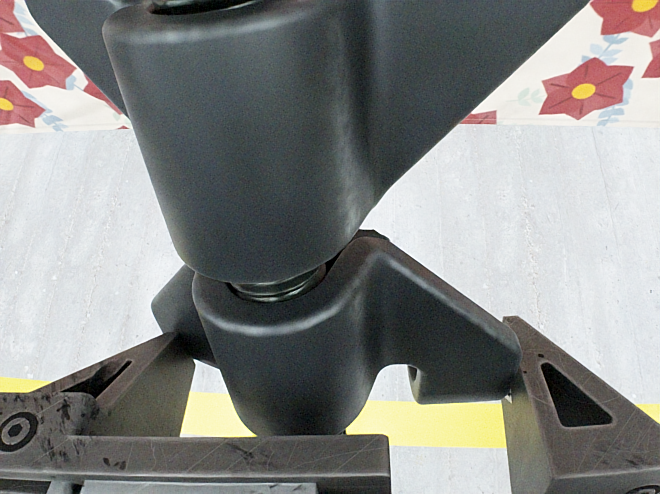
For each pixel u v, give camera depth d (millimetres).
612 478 94
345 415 98
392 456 410
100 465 78
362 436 78
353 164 71
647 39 411
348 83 64
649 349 428
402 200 507
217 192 61
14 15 413
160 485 77
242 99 54
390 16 66
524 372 113
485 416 417
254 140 57
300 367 83
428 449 410
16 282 501
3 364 466
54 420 85
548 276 464
